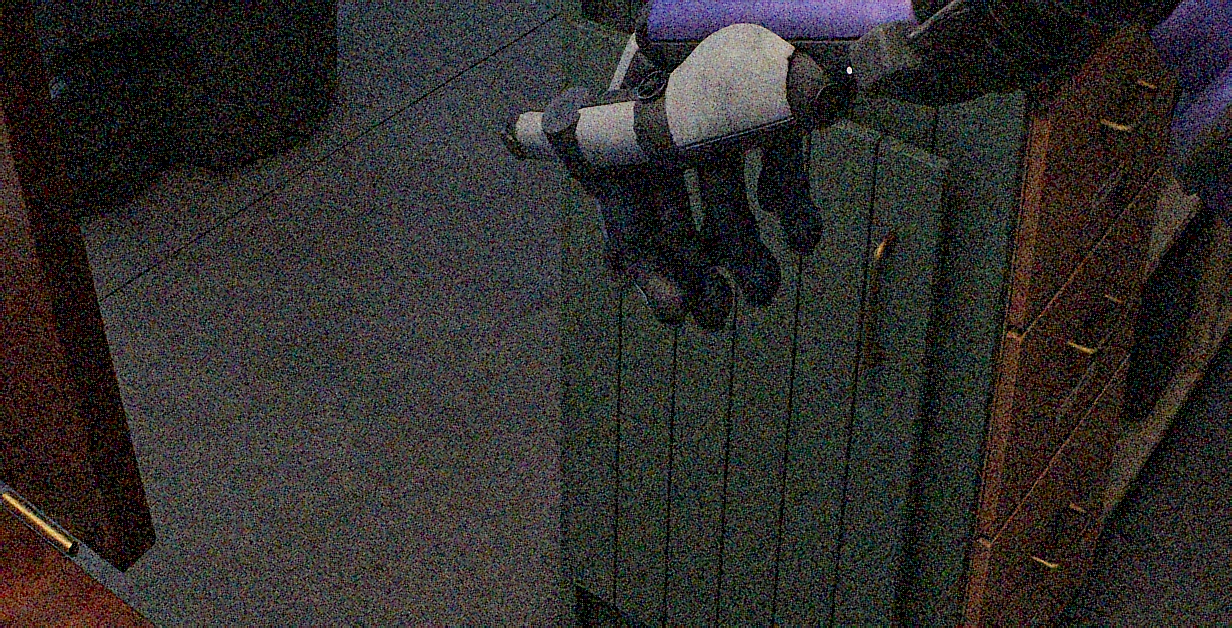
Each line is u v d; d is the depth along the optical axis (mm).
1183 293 2543
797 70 800
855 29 774
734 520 2026
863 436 1861
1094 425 2138
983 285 1758
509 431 2729
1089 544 2300
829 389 1866
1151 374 2548
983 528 1899
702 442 2012
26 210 873
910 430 1819
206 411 2745
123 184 3198
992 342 1776
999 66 746
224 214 3202
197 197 3247
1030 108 1667
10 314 944
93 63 3089
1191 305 2627
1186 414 2801
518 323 2955
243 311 2962
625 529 2147
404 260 3096
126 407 2746
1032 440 1922
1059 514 2116
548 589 2456
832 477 1909
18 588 1007
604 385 2077
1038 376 1871
